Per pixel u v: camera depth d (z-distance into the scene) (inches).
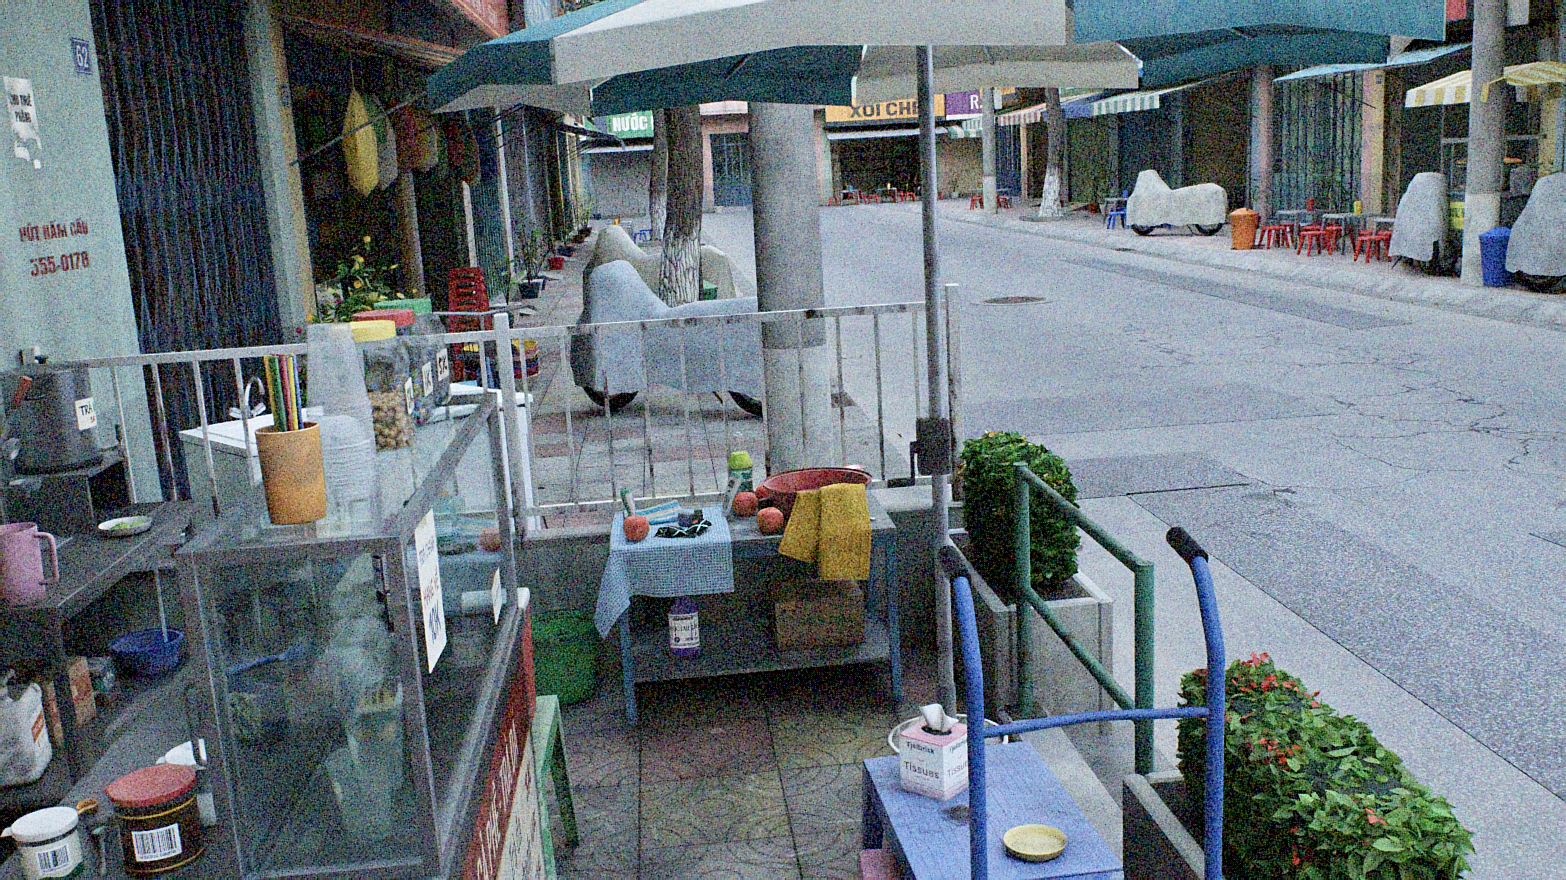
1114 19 84.00
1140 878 111.64
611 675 190.02
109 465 170.25
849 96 169.38
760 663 174.14
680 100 159.17
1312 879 84.69
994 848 103.63
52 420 163.95
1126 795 113.75
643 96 157.00
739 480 179.16
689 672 172.45
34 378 162.44
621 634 170.10
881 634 182.11
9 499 163.53
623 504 189.70
